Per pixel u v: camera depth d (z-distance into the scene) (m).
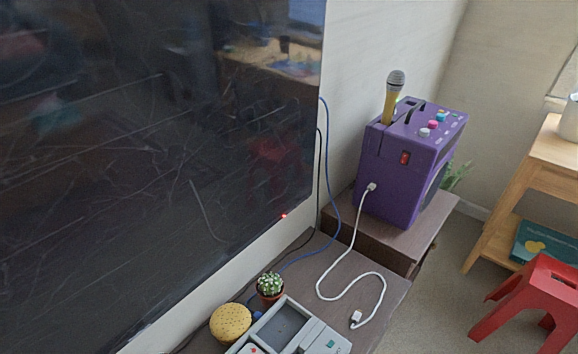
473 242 1.885
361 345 0.872
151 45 0.326
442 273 1.712
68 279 0.372
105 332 0.456
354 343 0.875
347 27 0.816
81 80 0.292
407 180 0.998
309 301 0.966
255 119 0.502
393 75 0.886
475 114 1.723
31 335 0.367
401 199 1.052
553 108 1.490
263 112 0.509
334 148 1.076
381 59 1.051
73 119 0.301
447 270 1.728
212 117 0.432
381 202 1.112
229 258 0.626
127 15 0.297
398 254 1.081
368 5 0.846
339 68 0.874
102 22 0.284
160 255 0.473
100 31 0.286
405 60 1.215
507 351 1.411
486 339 1.449
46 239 0.332
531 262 1.296
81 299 0.399
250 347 0.803
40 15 0.250
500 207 1.386
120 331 0.479
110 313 0.447
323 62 0.802
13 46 0.246
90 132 0.318
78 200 0.340
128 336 0.498
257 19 0.417
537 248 1.547
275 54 0.472
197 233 0.516
